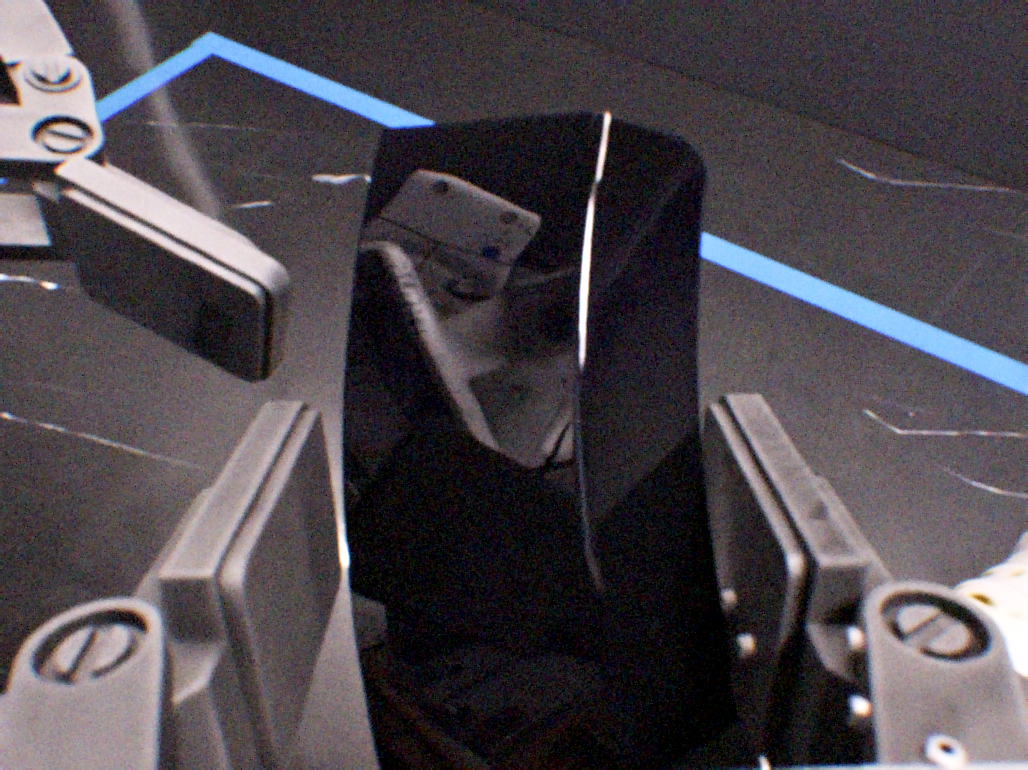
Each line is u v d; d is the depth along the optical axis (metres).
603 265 0.101
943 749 0.057
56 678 0.068
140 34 0.759
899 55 0.622
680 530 0.100
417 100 0.700
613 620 0.094
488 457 0.104
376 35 0.766
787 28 0.655
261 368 0.146
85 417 0.485
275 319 0.134
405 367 0.115
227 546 0.078
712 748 0.096
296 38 0.760
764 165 0.655
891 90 0.644
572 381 0.098
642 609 0.096
